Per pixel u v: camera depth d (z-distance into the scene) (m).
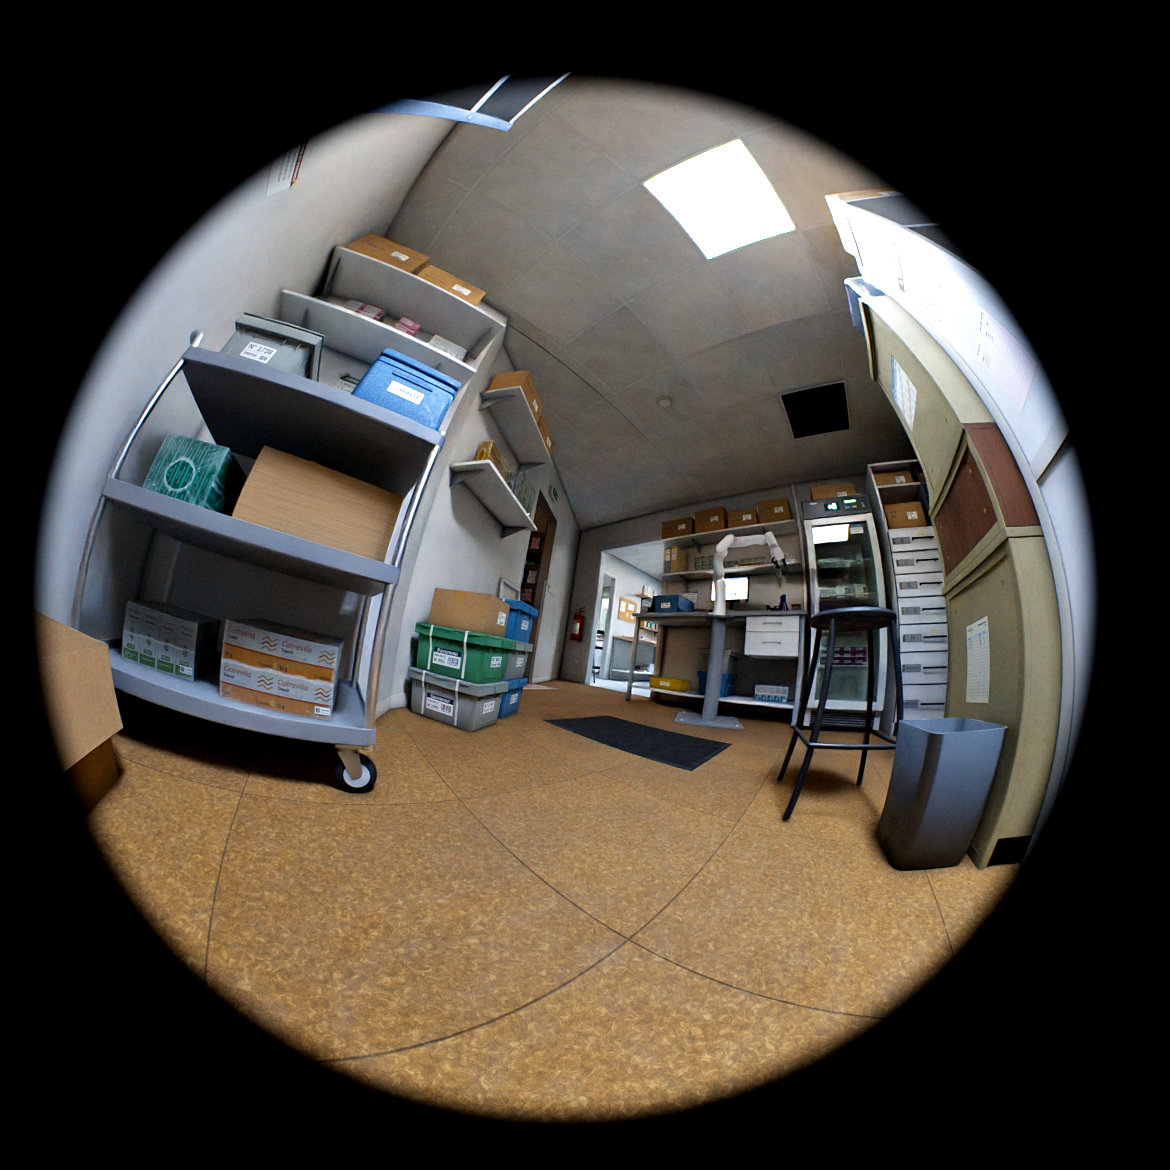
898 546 1.234
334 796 0.414
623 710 2.277
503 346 1.661
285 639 0.453
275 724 0.356
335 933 0.120
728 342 1.316
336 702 0.633
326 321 0.596
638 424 2.379
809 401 1.492
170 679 0.240
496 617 1.356
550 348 1.684
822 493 1.924
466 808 0.551
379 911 0.190
